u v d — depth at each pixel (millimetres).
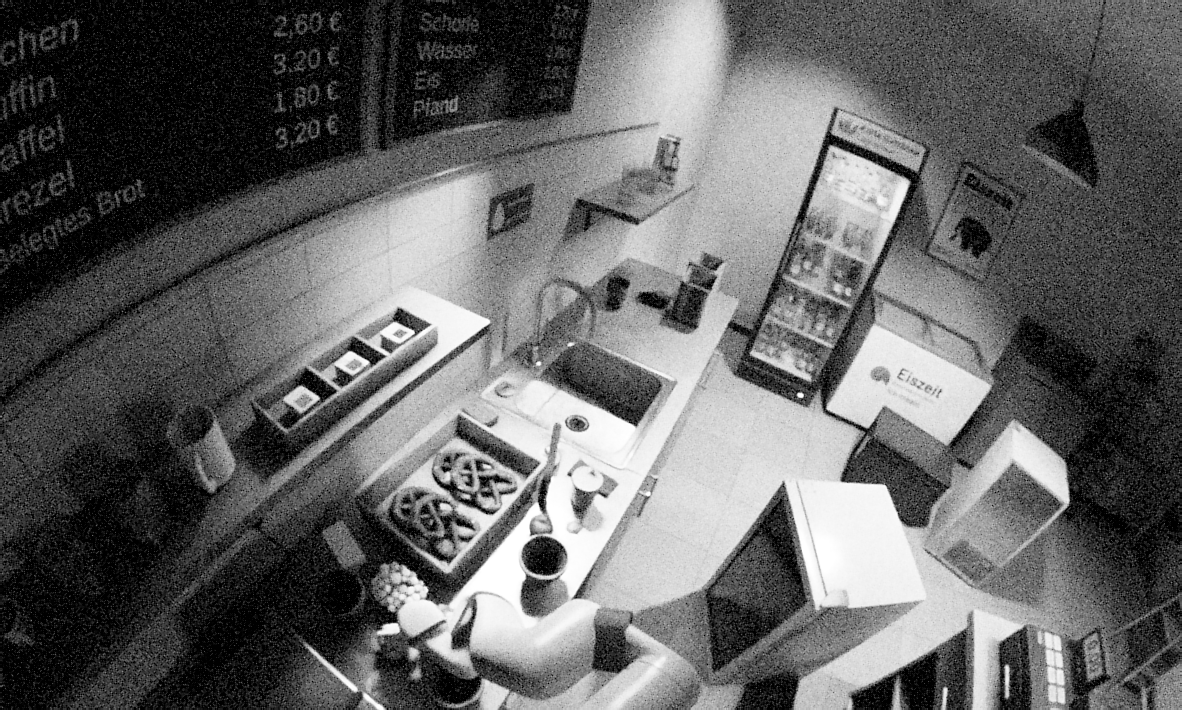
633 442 1419
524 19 881
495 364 1582
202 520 470
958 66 2025
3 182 183
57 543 296
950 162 2385
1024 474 1720
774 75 2680
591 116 1443
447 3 677
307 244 705
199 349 567
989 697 783
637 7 1336
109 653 281
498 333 1511
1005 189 2235
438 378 1289
